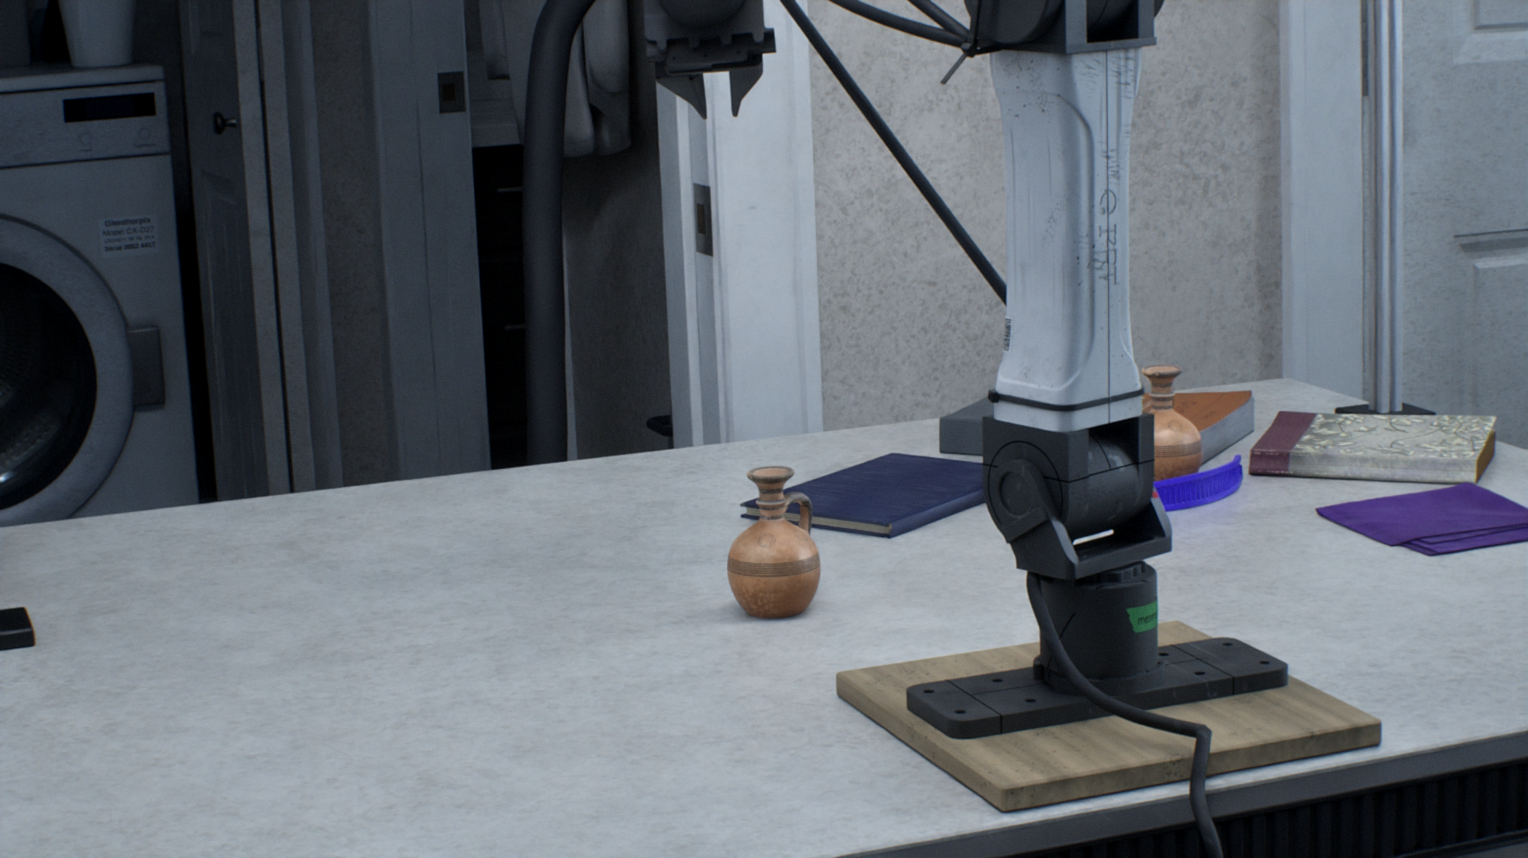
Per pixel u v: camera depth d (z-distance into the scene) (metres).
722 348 2.286
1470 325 2.594
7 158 3.939
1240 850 1.284
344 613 1.695
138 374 4.047
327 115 3.907
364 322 3.983
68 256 3.970
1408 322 2.554
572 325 3.132
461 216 3.949
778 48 2.245
